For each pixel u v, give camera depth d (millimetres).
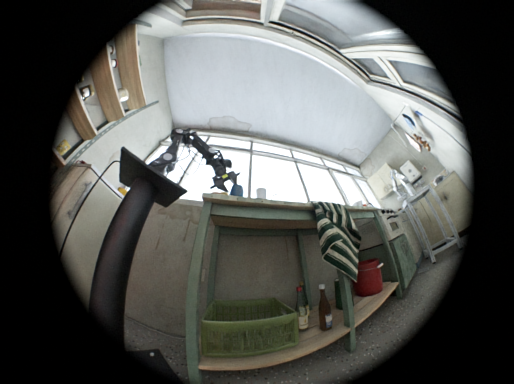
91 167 209
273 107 1499
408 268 395
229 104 1426
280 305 430
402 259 448
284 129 1813
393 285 352
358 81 881
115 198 390
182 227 734
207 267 621
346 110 1416
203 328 204
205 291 521
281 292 615
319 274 734
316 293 631
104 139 429
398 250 499
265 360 144
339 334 201
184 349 182
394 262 455
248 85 1218
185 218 783
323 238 447
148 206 283
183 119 1503
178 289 473
